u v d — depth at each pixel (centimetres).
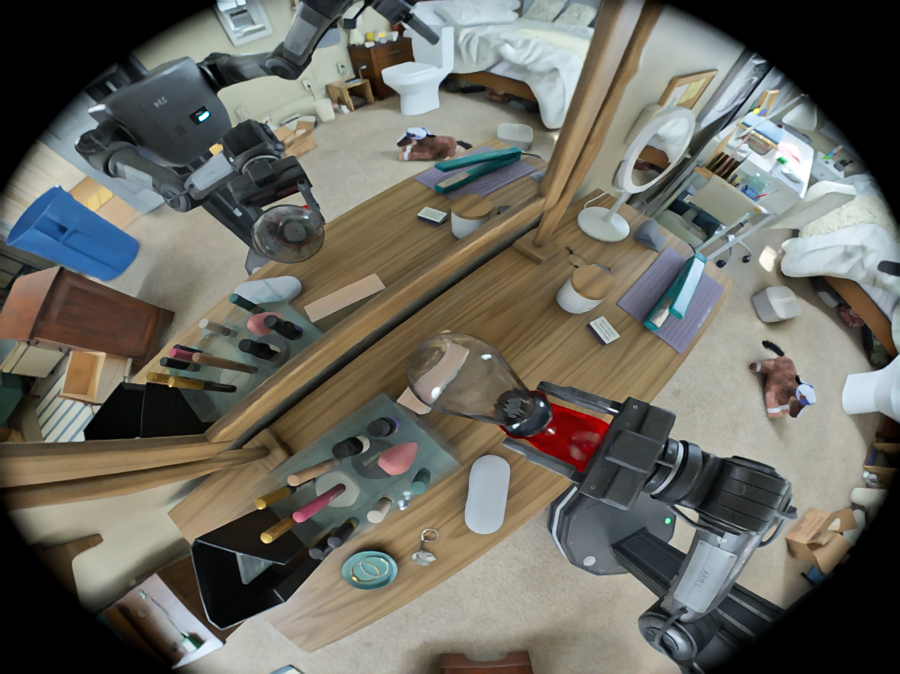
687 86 41.6
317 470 29.0
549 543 106.8
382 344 51.9
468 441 46.3
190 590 56.9
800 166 78.3
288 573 37.9
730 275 144.4
